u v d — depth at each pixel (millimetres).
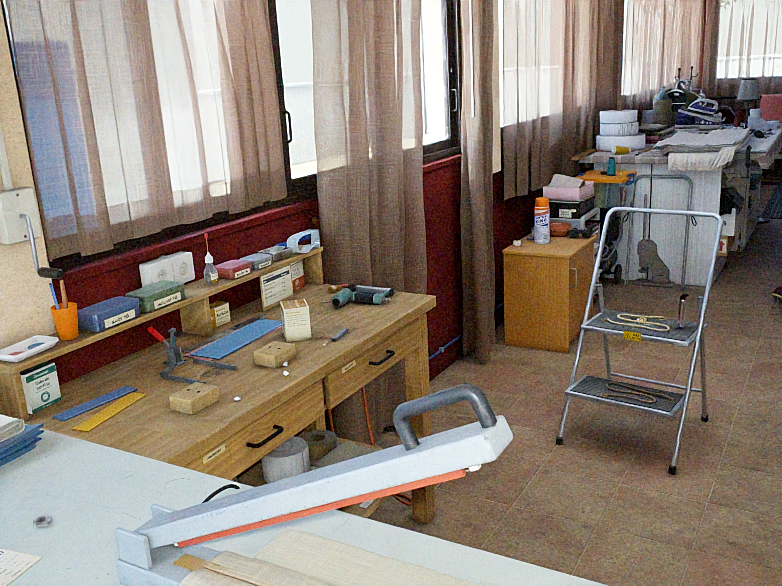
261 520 906
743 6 9123
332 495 835
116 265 2125
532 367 4034
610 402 3057
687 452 3099
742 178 5403
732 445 3133
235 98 2399
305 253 2612
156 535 1013
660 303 4933
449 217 3949
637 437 3242
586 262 4357
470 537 2629
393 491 809
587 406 3553
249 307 2511
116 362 2091
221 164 2414
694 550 2497
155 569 1027
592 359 4094
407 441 788
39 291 1883
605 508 2752
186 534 981
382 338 2243
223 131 2362
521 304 4255
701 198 5092
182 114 2211
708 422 3336
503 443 740
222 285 2273
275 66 2709
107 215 2015
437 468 755
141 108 2082
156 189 2193
